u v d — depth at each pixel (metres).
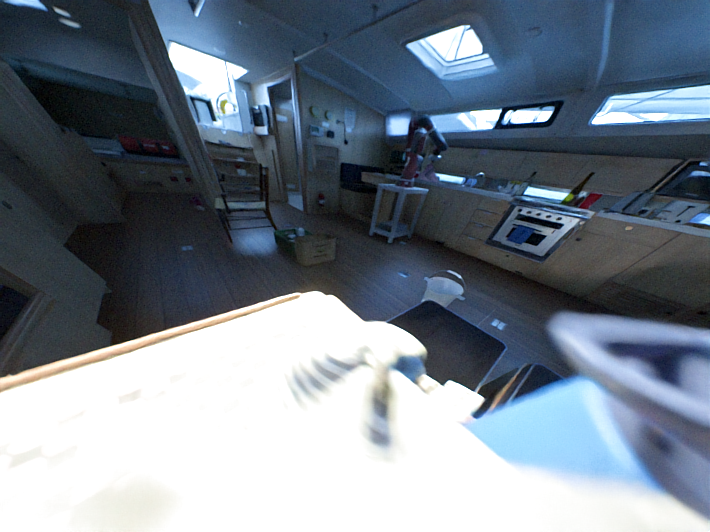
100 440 0.158
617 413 0.052
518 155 2.036
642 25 0.956
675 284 1.348
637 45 1.062
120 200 2.360
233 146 2.943
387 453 0.104
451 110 2.157
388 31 1.289
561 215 1.625
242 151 3.136
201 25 1.556
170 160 2.957
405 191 1.949
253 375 0.219
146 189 2.984
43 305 0.655
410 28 1.231
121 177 2.764
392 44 1.410
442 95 1.994
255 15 1.318
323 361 0.133
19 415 0.165
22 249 0.690
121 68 2.169
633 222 1.373
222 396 0.197
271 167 3.373
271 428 0.153
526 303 1.589
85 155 1.959
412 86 1.957
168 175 3.028
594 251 1.572
